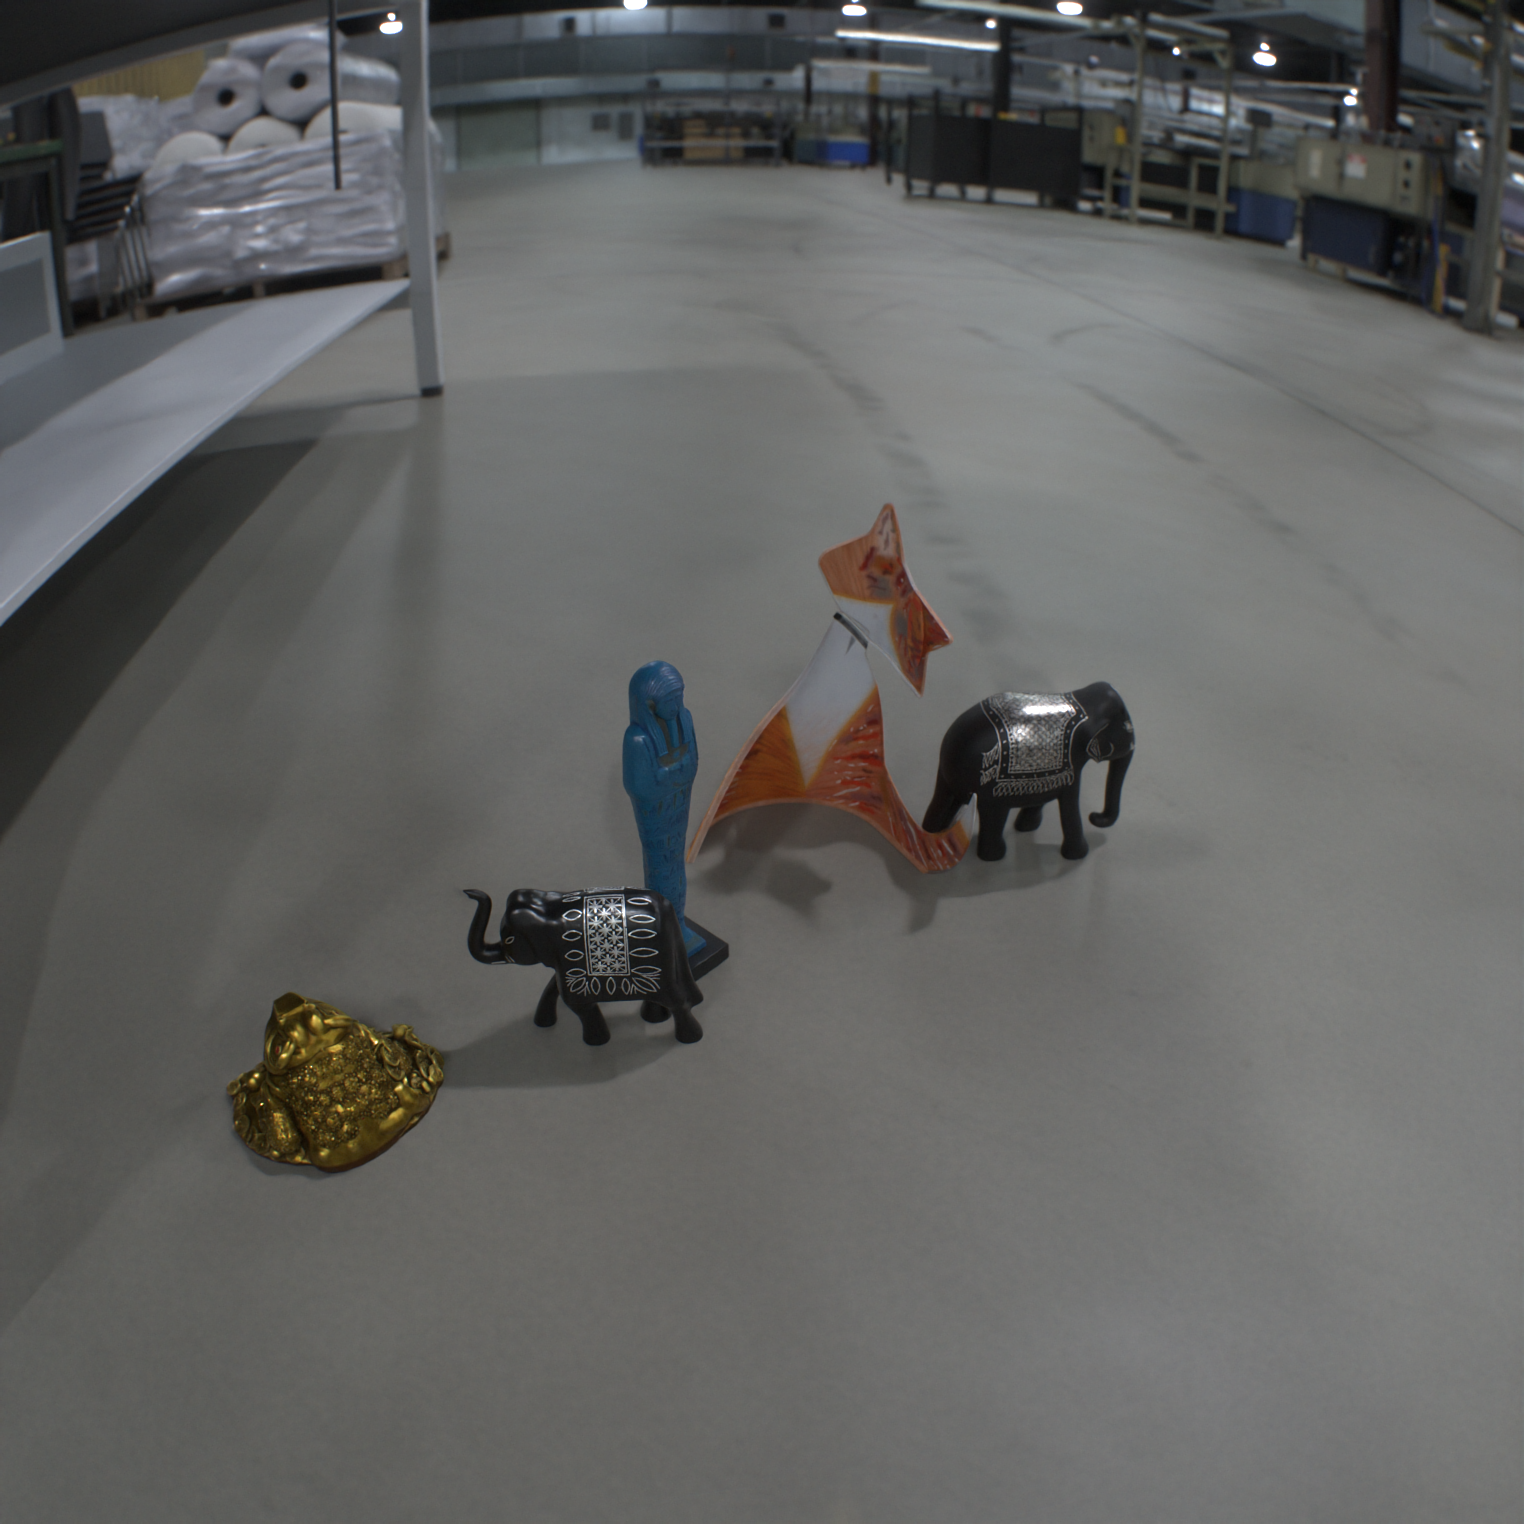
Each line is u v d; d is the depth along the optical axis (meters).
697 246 4.155
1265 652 1.013
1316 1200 0.480
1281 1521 0.333
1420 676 0.984
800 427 1.638
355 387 1.998
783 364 2.046
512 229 5.437
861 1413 0.404
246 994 0.610
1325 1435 0.365
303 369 2.219
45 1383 0.369
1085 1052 0.582
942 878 0.716
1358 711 0.916
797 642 1.004
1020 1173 0.513
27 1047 0.553
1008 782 0.685
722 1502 0.368
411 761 0.832
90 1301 0.415
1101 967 0.641
